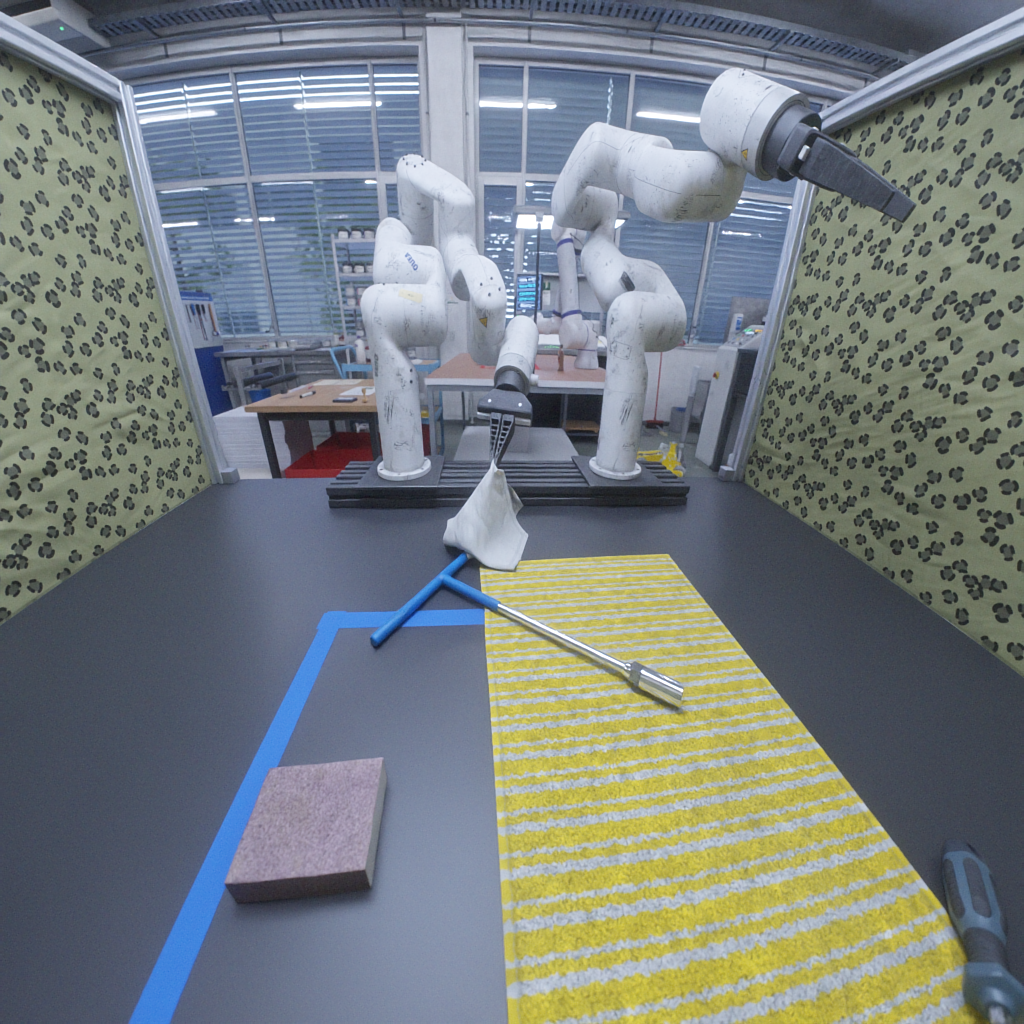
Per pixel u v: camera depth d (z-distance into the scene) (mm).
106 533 565
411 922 219
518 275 4089
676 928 213
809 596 503
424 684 372
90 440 537
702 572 551
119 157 558
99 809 257
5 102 385
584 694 360
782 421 758
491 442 578
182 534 619
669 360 4847
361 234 3601
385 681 374
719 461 3538
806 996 184
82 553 525
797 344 712
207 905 218
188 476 745
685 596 494
